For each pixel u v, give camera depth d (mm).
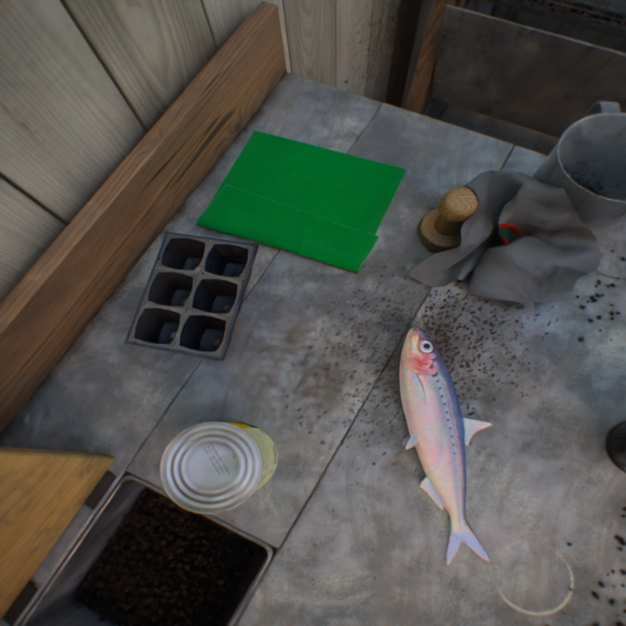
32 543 403
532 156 544
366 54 931
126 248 492
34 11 322
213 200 541
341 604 408
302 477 443
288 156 556
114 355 488
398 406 460
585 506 425
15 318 403
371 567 416
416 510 429
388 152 554
